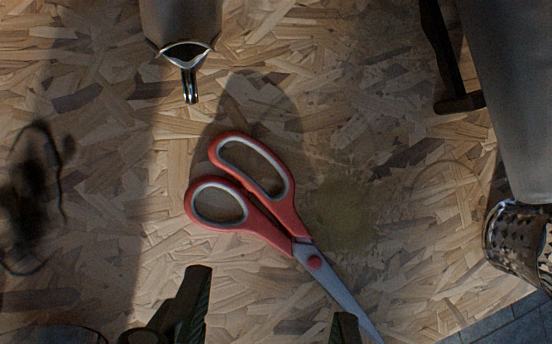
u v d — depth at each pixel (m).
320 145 0.393
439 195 0.428
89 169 0.326
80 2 0.333
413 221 0.416
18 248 0.301
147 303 0.332
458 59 0.447
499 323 1.530
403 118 0.422
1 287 0.293
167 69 0.354
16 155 0.307
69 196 0.319
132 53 0.345
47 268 0.307
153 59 0.351
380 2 0.424
